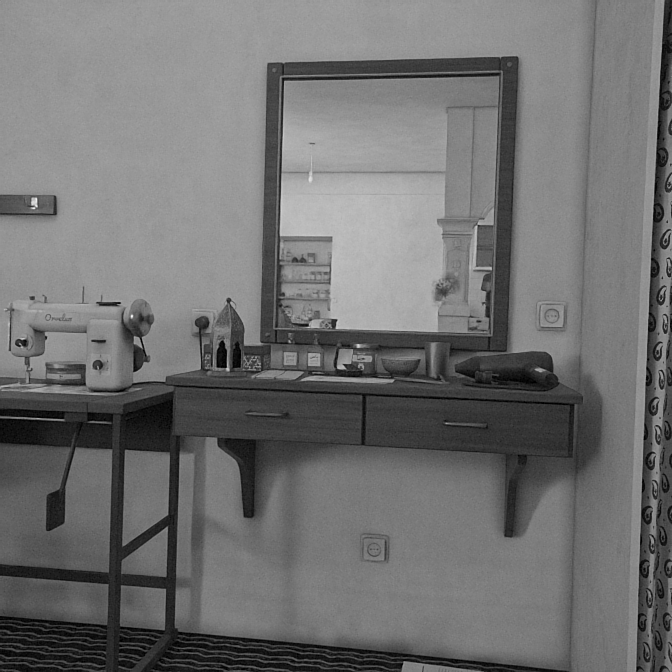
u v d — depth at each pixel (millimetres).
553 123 2009
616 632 1519
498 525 2055
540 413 1644
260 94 2131
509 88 1998
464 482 2066
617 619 1513
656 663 1507
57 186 2232
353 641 2125
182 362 2185
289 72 2089
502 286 2012
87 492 2240
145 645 2109
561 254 2013
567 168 2005
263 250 2113
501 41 2025
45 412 1984
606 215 1735
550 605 2039
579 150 2000
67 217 2230
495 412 1659
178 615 2204
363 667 2012
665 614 1476
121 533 1759
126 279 2206
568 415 1635
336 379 1760
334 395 1714
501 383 1781
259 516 2160
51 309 1912
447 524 2076
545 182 2015
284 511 2148
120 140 2199
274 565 2156
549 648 2042
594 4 1986
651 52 1402
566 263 2011
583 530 1885
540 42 2009
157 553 2210
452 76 2031
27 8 2233
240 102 2140
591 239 1903
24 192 2249
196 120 2162
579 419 1983
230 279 2157
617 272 1602
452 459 2070
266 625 2164
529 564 2045
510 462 1913
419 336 2050
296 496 2141
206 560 2187
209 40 2150
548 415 1641
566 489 2025
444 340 2039
